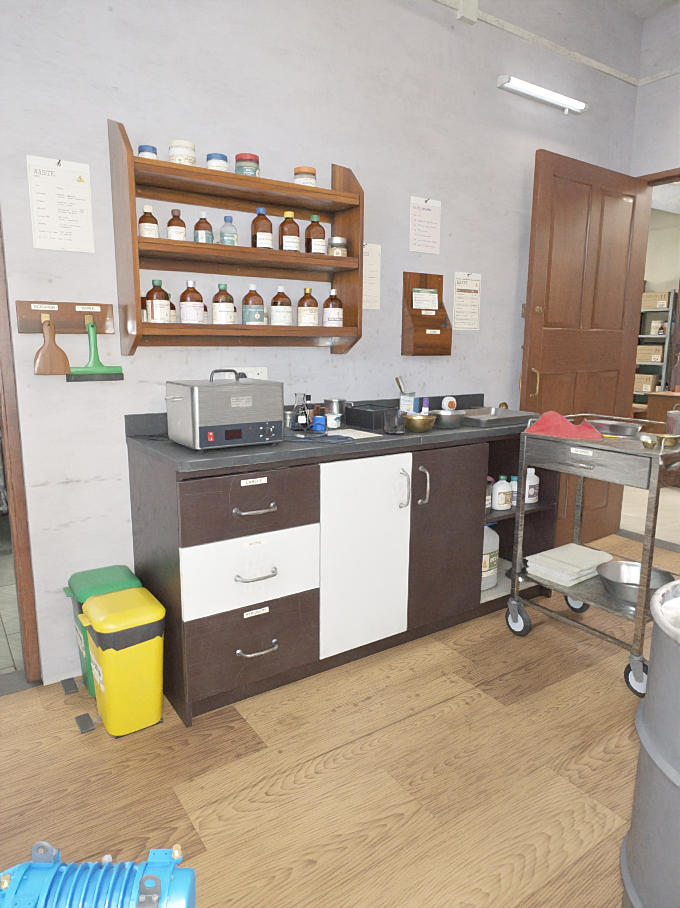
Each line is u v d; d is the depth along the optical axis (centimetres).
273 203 227.9
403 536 224.0
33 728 187.3
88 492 209.4
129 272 190.3
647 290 793.9
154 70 200.1
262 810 155.5
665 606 110.1
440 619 251.3
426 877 136.5
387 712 196.8
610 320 341.7
